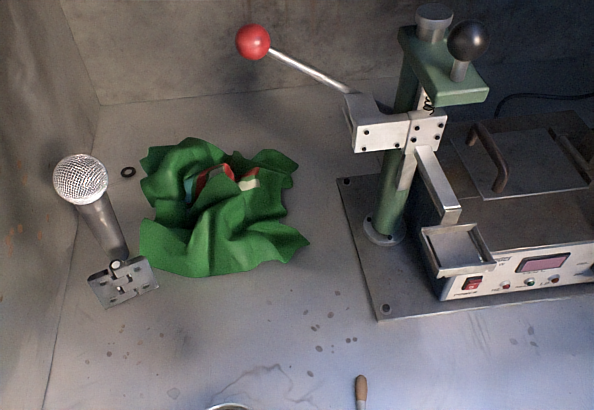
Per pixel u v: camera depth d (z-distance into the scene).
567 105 0.748
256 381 0.480
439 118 0.411
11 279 0.435
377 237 0.574
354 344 0.502
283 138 0.716
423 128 0.417
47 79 0.572
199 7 0.675
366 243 0.579
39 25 0.568
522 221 0.478
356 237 0.585
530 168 0.519
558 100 0.756
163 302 0.540
